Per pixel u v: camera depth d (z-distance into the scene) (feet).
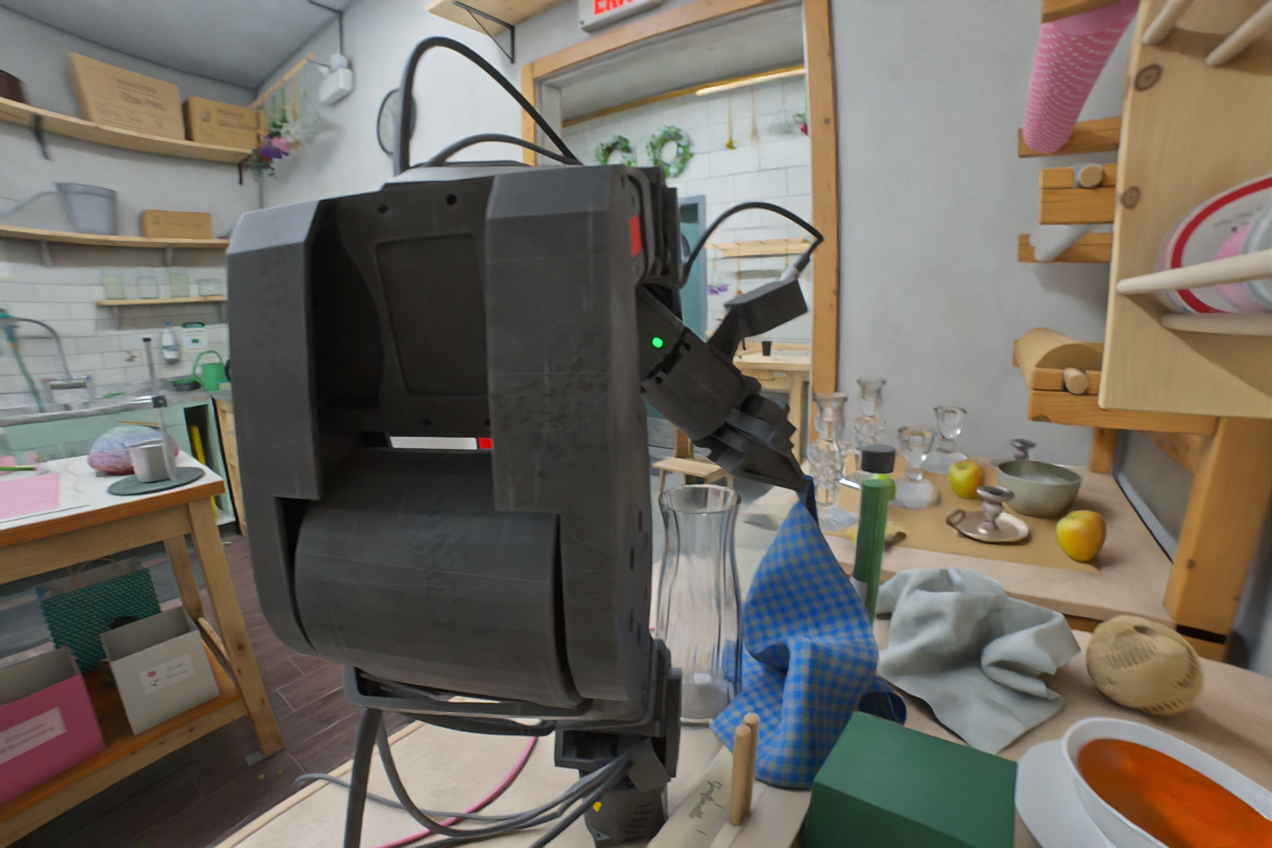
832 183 4.279
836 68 4.086
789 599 1.447
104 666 4.148
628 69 11.584
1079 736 1.013
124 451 3.992
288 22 8.132
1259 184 1.063
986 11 3.367
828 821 0.923
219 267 10.487
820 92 4.164
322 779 1.189
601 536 0.315
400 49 7.257
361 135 8.170
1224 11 1.158
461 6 5.336
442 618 0.329
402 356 0.400
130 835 3.658
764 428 1.041
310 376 0.334
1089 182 1.604
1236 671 1.405
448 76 6.735
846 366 4.559
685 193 13.288
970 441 4.065
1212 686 1.349
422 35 6.922
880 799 0.866
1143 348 1.350
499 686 0.345
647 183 0.814
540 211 0.301
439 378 0.404
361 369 0.434
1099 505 2.746
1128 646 1.264
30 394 8.078
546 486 0.316
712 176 12.790
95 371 8.769
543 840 0.831
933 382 4.164
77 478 3.942
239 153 9.827
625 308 0.348
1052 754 1.117
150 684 3.710
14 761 3.221
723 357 1.203
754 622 1.492
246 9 7.639
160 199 9.356
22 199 7.900
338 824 1.065
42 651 5.846
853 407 4.586
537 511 0.319
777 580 1.451
